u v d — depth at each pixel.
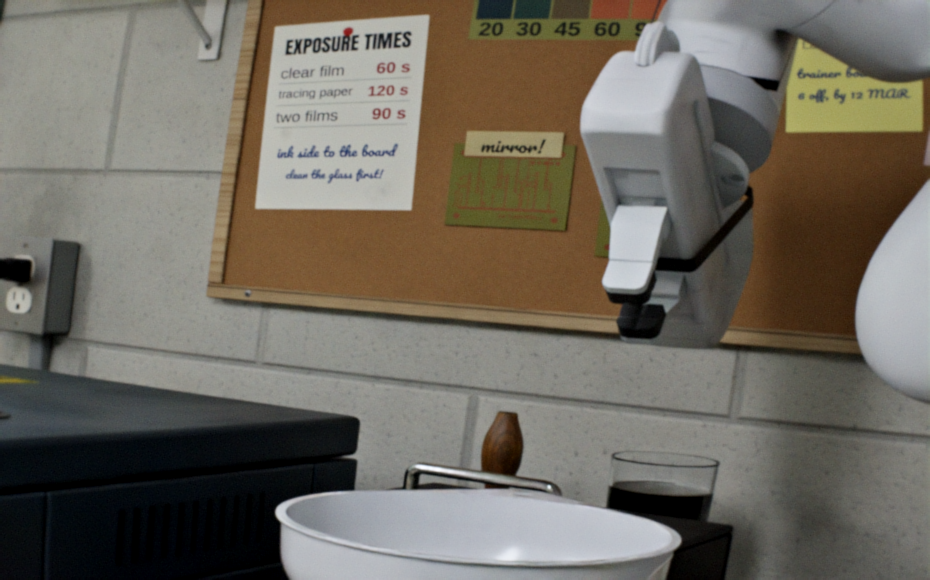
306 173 1.141
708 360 0.976
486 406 1.062
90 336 1.272
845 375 0.926
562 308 1.022
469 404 1.069
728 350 0.969
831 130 0.925
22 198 1.329
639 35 0.999
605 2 1.014
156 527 0.750
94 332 1.269
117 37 1.277
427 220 1.083
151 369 1.232
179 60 1.235
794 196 0.938
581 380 1.024
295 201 1.146
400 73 1.101
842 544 0.918
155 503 0.748
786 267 0.939
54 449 0.680
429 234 1.081
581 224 1.018
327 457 0.885
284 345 1.159
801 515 0.935
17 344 1.322
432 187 1.082
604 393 1.014
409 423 1.095
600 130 0.552
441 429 1.081
